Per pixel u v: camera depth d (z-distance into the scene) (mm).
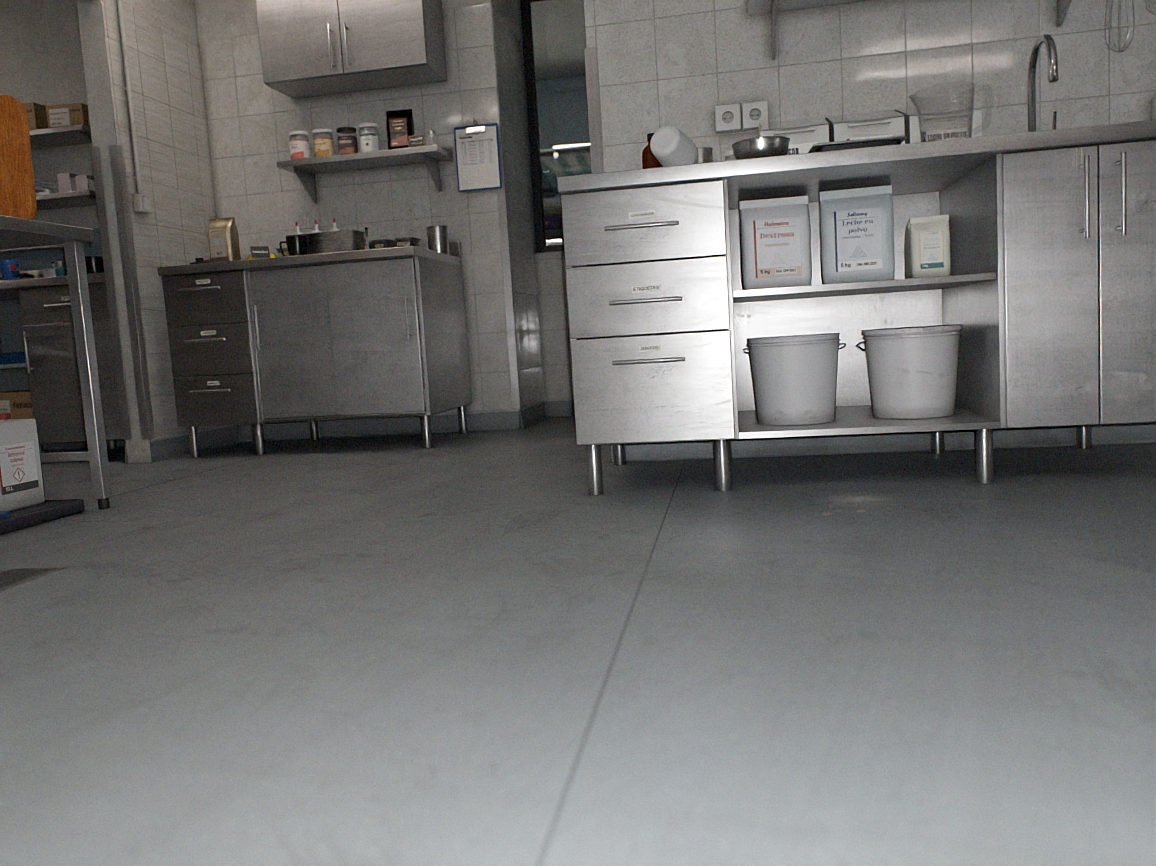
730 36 2973
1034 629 1278
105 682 1299
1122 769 880
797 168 2314
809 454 3071
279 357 4075
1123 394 2259
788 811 842
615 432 2499
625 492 2581
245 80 4637
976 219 2478
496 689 1181
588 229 2451
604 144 3084
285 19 4252
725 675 1180
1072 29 2793
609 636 1361
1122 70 2781
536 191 5120
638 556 1835
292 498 2847
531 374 4865
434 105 4477
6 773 1025
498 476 3038
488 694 1166
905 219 2926
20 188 2703
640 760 961
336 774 972
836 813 834
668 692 1136
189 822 891
